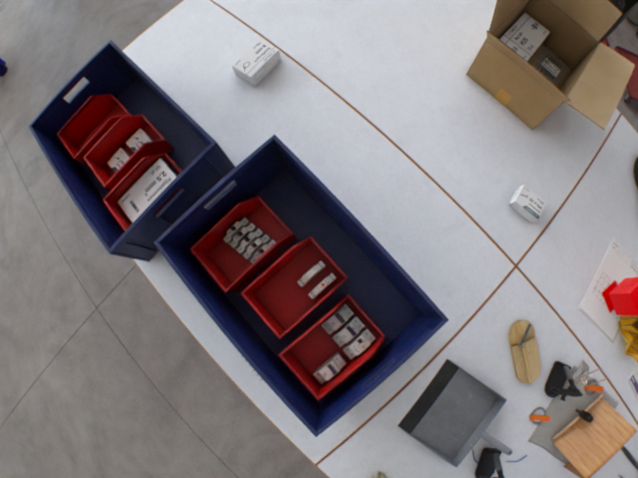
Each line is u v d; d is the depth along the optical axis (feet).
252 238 3.000
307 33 3.602
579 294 2.958
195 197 3.136
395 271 2.561
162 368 5.925
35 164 6.839
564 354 2.885
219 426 5.698
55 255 6.435
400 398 2.970
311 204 3.249
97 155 3.213
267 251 2.803
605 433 2.452
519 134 3.250
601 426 2.536
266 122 3.460
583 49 2.948
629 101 5.832
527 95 2.922
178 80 3.634
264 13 3.697
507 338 2.967
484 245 3.116
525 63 2.395
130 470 5.656
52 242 6.486
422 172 3.264
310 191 3.088
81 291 6.266
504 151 3.235
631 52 5.848
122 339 6.059
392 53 3.488
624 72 2.507
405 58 3.468
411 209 3.219
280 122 3.448
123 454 5.715
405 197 3.240
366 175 3.299
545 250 3.056
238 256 3.207
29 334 6.228
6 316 6.339
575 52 3.074
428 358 3.005
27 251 6.517
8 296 6.405
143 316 6.094
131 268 6.249
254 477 5.510
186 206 3.143
